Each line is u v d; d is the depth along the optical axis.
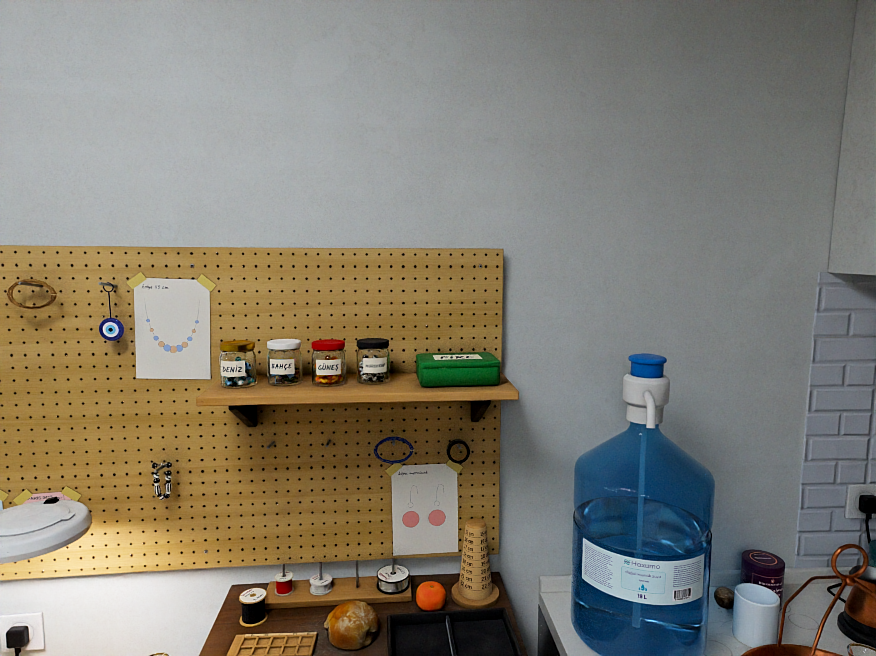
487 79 1.288
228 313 1.283
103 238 1.264
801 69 1.344
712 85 1.331
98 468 1.303
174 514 1.331
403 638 1.179
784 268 1.402
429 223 1.318
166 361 1.284
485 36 1.276
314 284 1.290
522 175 1.321
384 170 1.294
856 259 1.327
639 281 1.377
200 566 1.352
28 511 1.153
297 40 1.245
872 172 1.285
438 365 1.185
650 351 1.402
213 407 1.307
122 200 1.257
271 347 1.194
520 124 1.306
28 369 1.263
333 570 1.406
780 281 1.406
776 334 1.423
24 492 1.295
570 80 1.303
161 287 1.262
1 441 1.278
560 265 1.356
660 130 1.335
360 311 1.307
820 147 1.371
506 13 1.273
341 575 1.409
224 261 1.268
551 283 1.360
